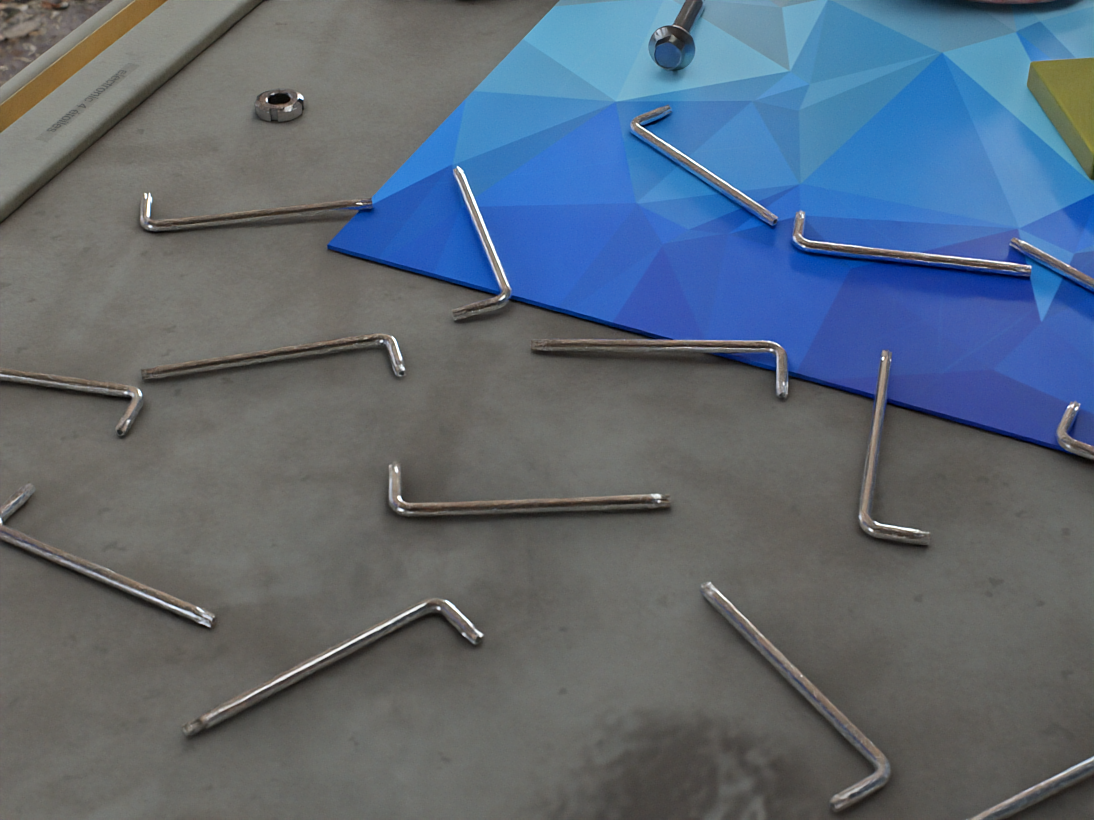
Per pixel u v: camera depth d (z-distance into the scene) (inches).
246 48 45.18
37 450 34.17
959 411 34.89
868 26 45.84
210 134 42.26
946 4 46.75
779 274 38.08
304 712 29.54
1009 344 36.41
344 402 35.23
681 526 32.76
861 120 42.54
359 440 34.43
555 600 31.41
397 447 34.29
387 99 43.39
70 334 36.75
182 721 29.37
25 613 31.09
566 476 33.72
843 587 31.66
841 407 35.19
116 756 28.82
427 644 30.65
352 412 35.02
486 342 36.61
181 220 39.26
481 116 42.56
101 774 28.55
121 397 35.31
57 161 40.84
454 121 42.40
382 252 38.59
